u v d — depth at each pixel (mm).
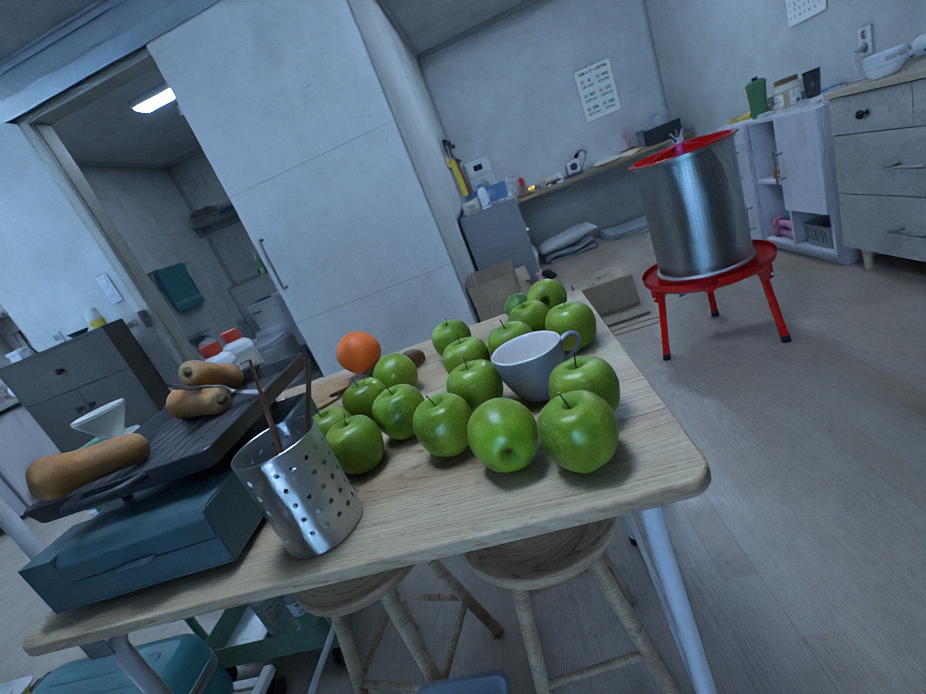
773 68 2759
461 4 3638
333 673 1206
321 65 1973
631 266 3433
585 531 737
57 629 573
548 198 4807
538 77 4408
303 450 481
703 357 1908
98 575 555
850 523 1045
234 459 507
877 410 1310
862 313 1764
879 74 1646
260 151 2127
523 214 4889
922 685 759
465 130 4638
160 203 3890
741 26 2921
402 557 456
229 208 4020
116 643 621
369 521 525
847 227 1998
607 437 426
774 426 1401
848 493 1113
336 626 923
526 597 782
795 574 989
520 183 4670
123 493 531
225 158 2153
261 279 4317
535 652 799
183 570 544
